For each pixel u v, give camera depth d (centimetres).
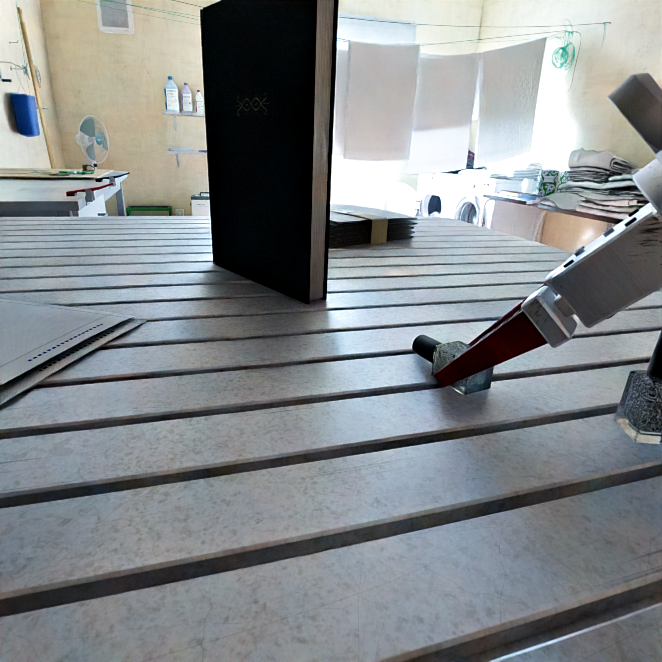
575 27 355.8
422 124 362.0
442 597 16.8
